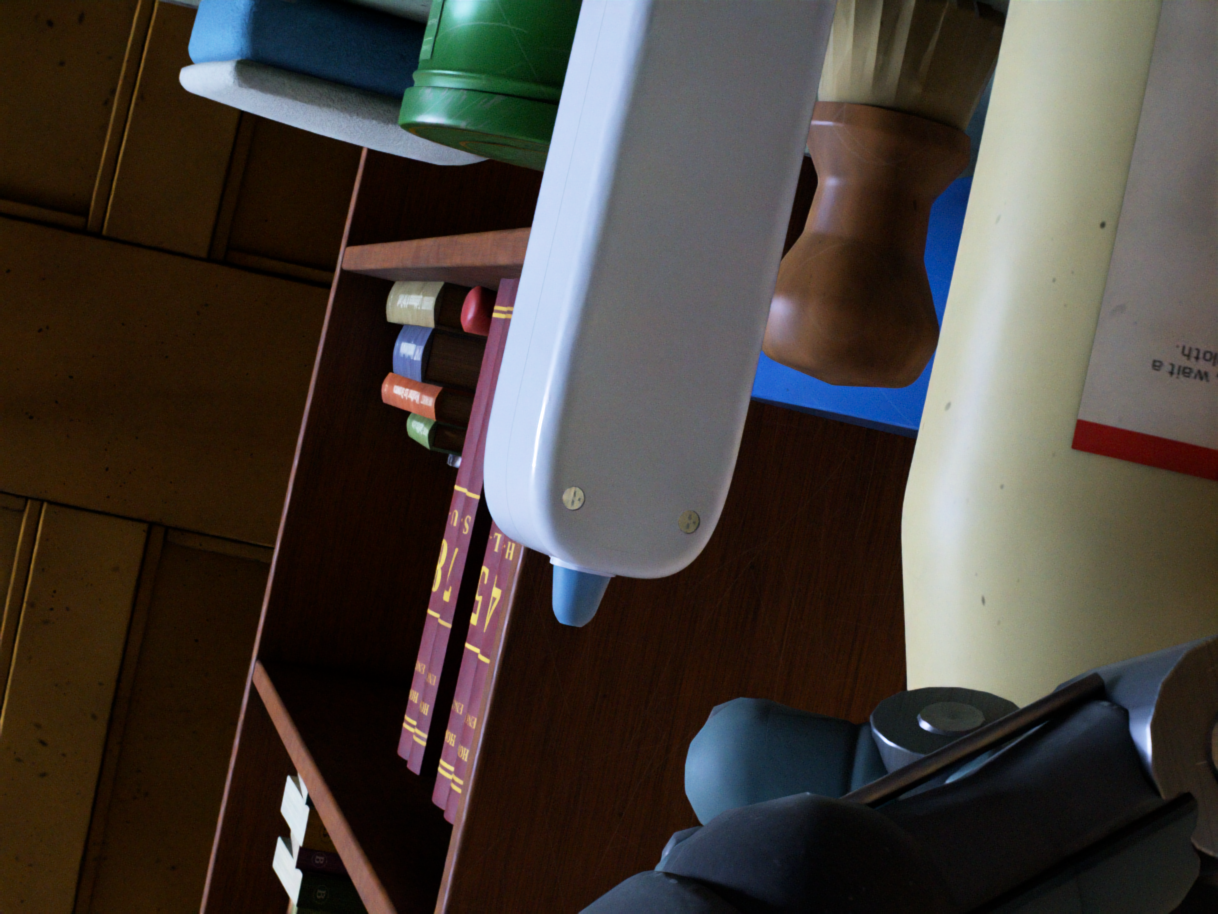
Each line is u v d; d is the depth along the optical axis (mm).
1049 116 334
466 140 665
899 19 528
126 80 2027
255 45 744
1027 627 331
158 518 2054
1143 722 205
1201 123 325
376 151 1844
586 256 430
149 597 2061
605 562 436
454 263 1323
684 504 440
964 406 338
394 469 1861
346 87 759
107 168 2028
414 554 1868
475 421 1334
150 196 2036
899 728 258
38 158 2021
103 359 2035
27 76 2014
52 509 2033
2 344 2013
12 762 2037
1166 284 325
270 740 1853
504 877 991
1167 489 325
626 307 432
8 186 2017
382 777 1452
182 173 2041
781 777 258
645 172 431
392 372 1856
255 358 2066
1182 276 325
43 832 2047
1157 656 211
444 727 1292
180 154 2039
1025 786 202
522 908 993
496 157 692
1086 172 330
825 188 542
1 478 2020
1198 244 325
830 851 189
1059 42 335
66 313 2024
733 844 191
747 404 444
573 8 633
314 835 1636
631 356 434
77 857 2056
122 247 2032
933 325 539
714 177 436
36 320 2019
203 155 2044
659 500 438
